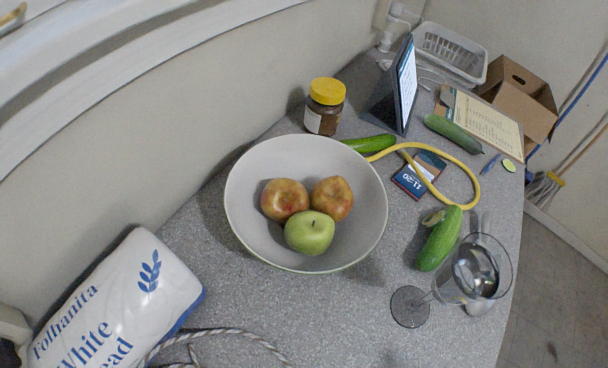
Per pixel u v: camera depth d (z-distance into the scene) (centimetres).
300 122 62.2
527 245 157.7
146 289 26.2
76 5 16.2
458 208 48.0
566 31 92.0
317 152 49.5
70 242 26.8
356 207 46.0
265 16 38.2
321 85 52.7
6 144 14.6
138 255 27.8
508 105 95.6
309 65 60.1
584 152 115.2
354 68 80.3
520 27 107.8
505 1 104.0
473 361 35.1
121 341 23.1
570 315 126.7
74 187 24.7
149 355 26.6
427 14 135.3
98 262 32.9
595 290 138.5
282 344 35.3
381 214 41.4
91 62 18.9
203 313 36.2
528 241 159.8
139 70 24.2
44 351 18.8
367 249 37.2
